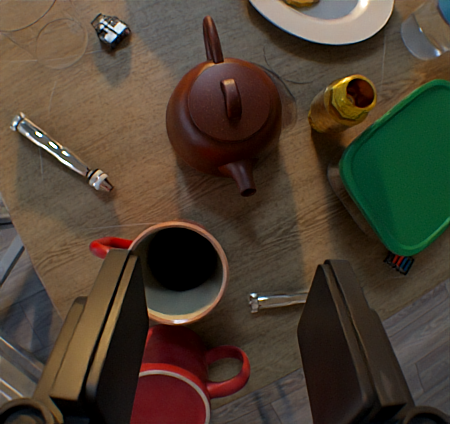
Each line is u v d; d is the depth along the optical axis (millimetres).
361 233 336
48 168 301
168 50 308
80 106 302
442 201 280
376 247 339
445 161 279
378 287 341
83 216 307
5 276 883
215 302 230
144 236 223
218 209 320
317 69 324
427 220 279
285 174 325
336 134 329
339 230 333
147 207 313
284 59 320
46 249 304
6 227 697
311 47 322
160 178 313
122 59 304
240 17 313
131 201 311
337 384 59
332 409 60
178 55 309
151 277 292
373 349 54
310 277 332
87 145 304
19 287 1004
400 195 275
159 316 229
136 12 302
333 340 64
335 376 61
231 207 321
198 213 318
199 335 324
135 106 307
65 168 303
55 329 1023
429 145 276
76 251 308
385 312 344
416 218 278
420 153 276
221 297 230
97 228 309
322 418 64
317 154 327
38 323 1016
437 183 279
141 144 310
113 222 310
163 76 309
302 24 304
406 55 334
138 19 303
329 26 307
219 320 325
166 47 308
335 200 331
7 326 1004
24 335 1012
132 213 312
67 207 305
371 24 311
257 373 332
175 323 227
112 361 55
